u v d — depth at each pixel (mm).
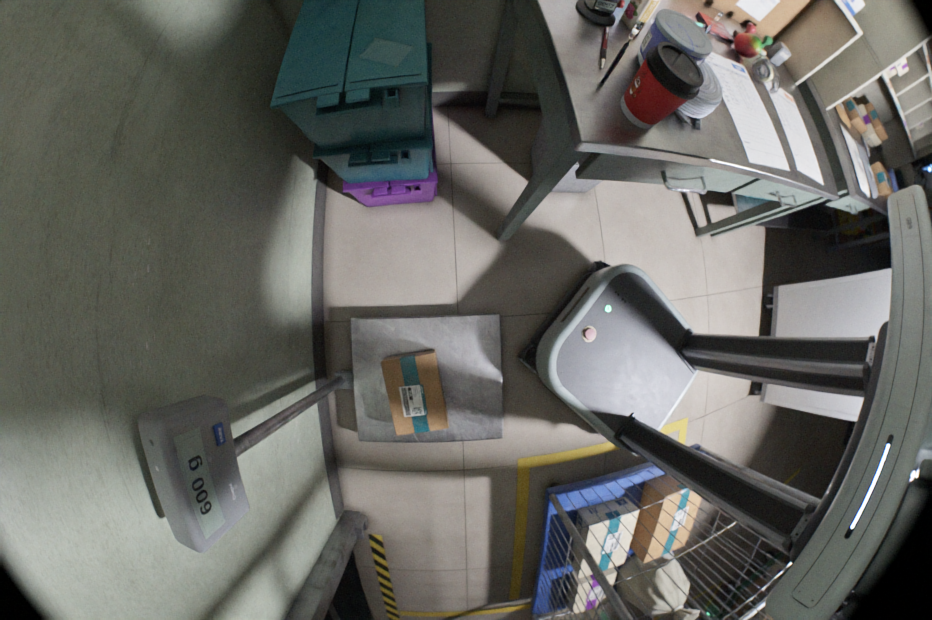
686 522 631
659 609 422
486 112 1162
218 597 219
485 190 1146
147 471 234
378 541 935
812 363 294
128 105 241
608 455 994
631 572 647
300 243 920
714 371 675
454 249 1114
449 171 1157
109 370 223
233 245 568
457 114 1196
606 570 681
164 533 204
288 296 824
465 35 805
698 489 379
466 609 861
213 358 470
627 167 462
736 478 313
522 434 1016
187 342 403
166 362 343
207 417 313
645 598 499
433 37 810
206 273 475
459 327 996
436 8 689
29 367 91
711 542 856
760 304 1075
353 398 1036
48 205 135
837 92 276
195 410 297
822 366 263
